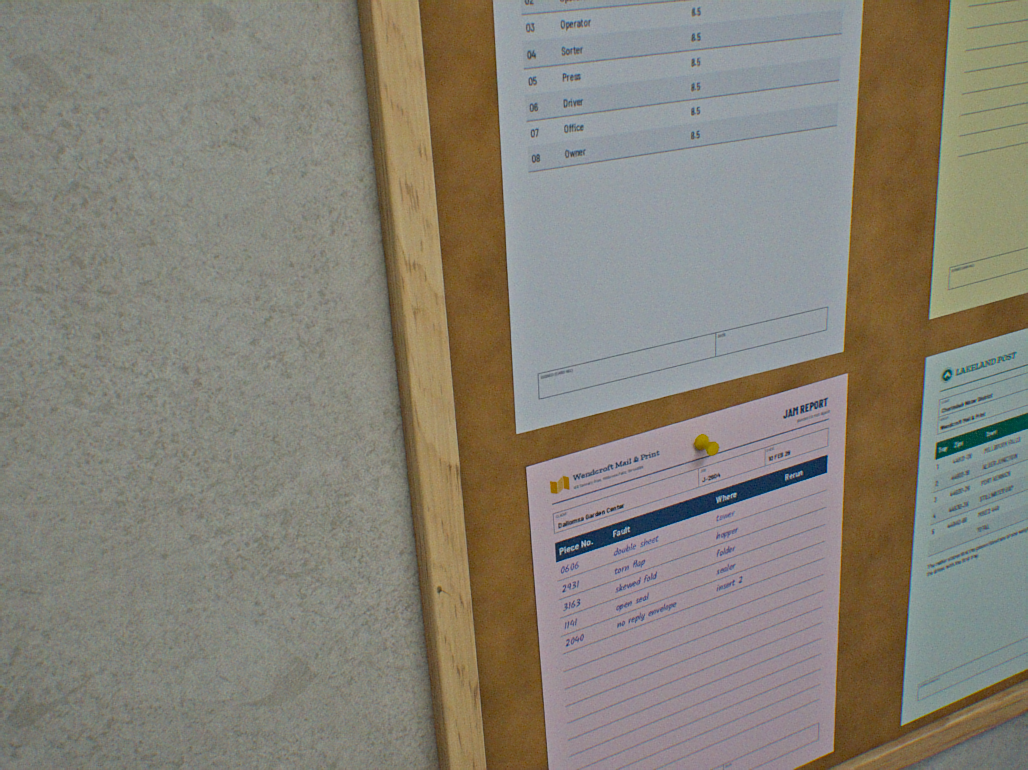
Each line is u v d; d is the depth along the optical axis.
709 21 0.581
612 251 0.597
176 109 0.491
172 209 0.503
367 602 0.610
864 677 0.796
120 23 0.471
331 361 0.558
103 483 0.526
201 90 0.493
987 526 0.806
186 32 0.484
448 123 0.535
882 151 0.659
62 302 0.494
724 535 0.694
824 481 0.719
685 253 0.618
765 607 0.729
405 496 0.600
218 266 0.520
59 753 0.557
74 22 0.463
